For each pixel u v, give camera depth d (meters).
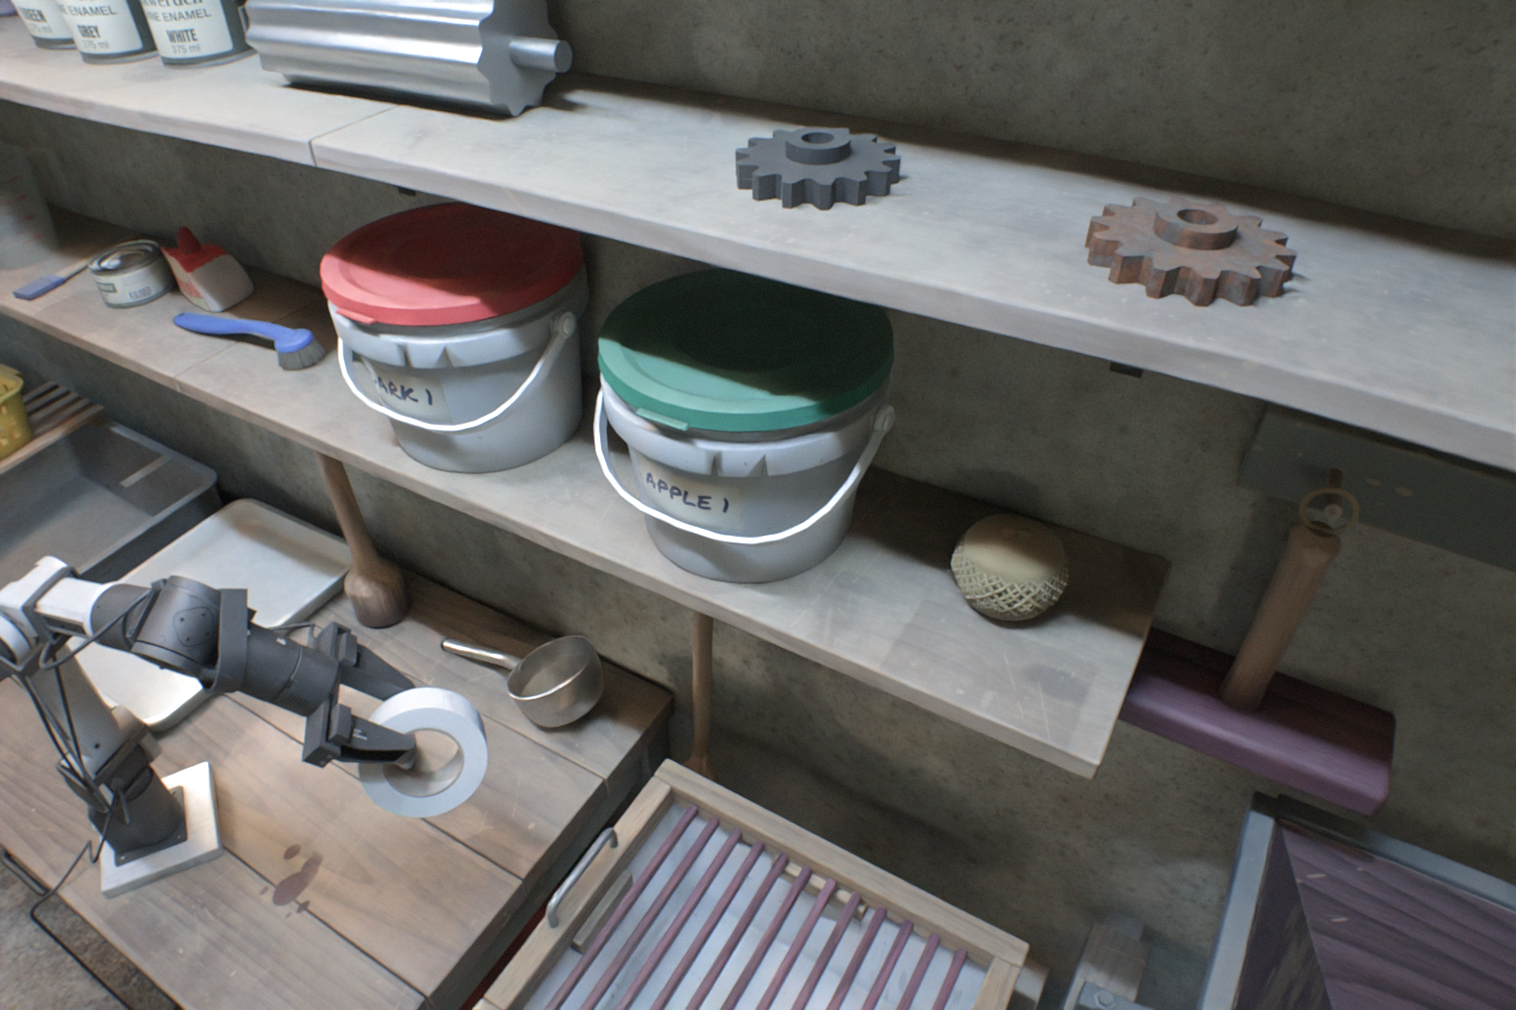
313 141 0.707
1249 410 0.700
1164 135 0.624
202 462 1.768
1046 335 0.491
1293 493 0.697
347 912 1.100
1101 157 0.646
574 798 1.211
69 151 1.386
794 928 1.223
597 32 0.804
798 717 1.232
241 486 1.735
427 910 1.101
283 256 1.241
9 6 1.114
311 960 1.055
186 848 1.143
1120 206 0.540
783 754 1.301
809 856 1.100
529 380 0.833
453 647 1.383
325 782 1.237
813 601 0.773
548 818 1.190
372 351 0.815
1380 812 0.839
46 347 1.881
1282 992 0.752
